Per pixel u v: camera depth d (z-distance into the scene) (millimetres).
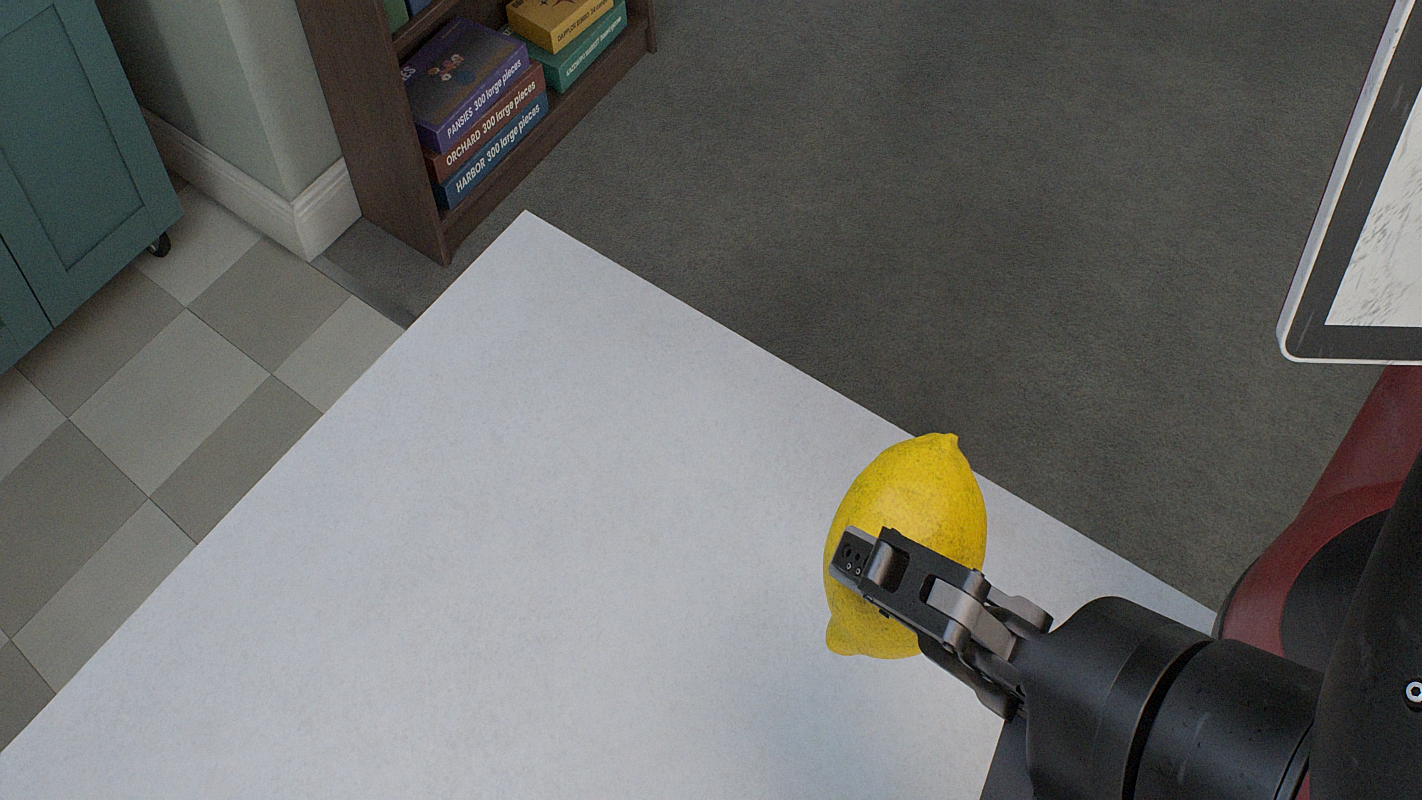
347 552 912
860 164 2368
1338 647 216
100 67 2014
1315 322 419
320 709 828
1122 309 2060
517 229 1138
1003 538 873
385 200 2269
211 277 2305
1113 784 356
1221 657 349
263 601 889
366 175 2261
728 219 2295
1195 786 327
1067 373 1978
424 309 2200
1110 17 2622
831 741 783
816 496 910
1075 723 372
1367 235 390
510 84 2296
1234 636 588
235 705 835
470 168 2250
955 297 2111
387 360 1040
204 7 1991
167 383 2131
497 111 2274
